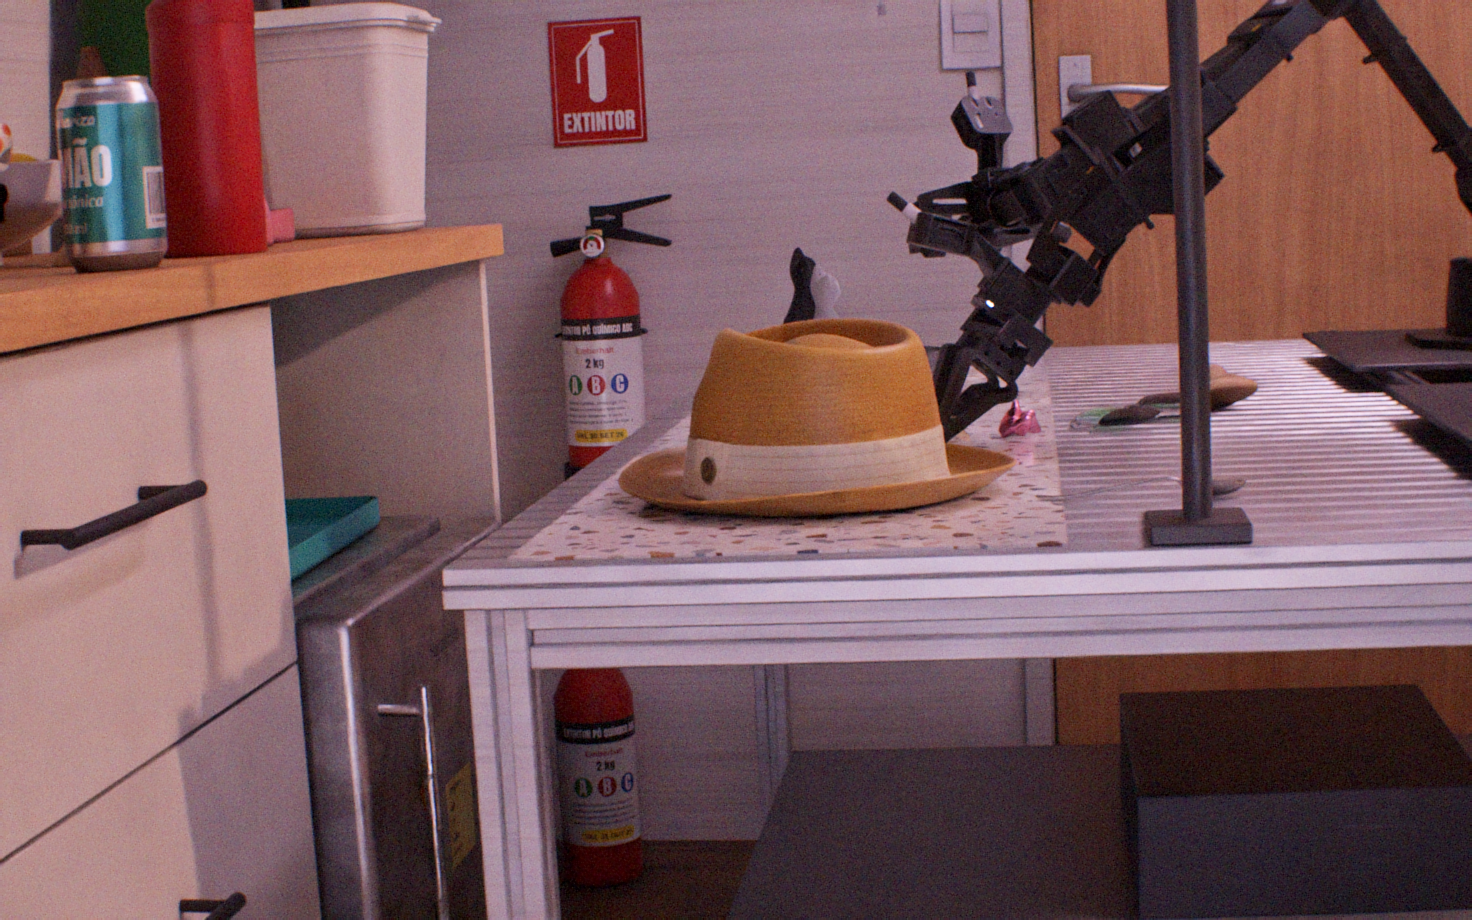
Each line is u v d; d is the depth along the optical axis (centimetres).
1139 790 202.8
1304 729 220.1
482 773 133.6
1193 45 123.6
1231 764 209.4
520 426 308.6
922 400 145.7
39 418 118.5
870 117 294.7
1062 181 198.6
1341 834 198.9
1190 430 126.7
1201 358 126.1
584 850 293.3
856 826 237.9
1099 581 125.6
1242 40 201.0
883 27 292.6
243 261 144.5
